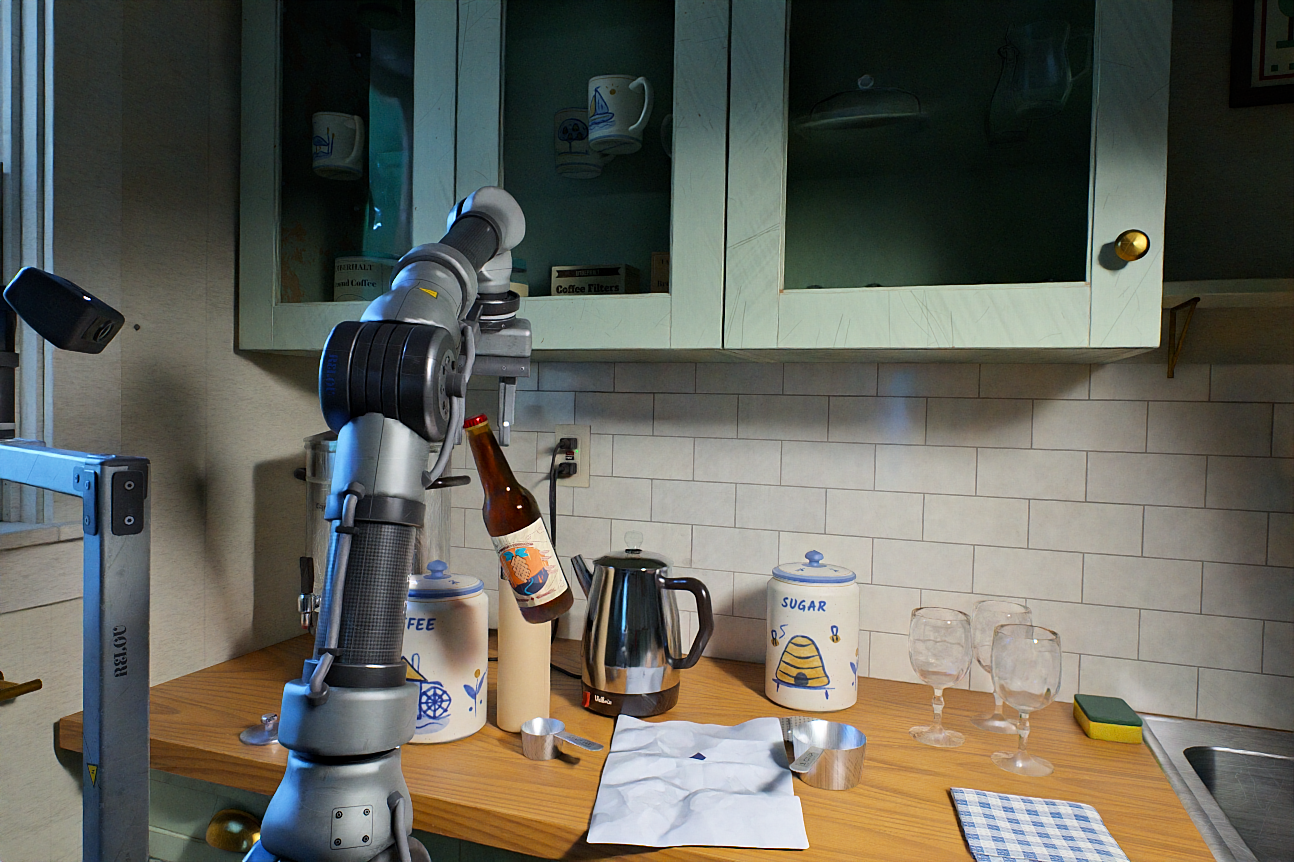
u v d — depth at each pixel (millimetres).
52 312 722
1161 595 1200
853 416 1343
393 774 478
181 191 1276
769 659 1222
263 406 1443
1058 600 1246
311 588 1204
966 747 1073
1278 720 1155
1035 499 1254
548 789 930
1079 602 1237
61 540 1074
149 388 1235
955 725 1147
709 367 1424
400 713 473
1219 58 1172
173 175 1262
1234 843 840
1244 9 1143
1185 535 1189
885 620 1332
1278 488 1150
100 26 1128
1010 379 1263
